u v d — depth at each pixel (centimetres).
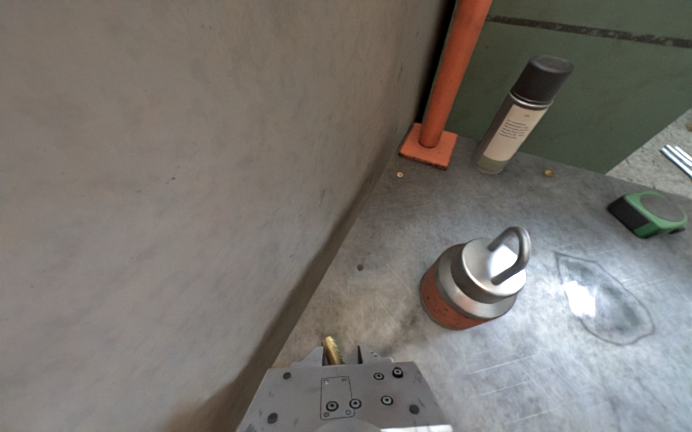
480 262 22.5
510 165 48.8
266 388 15.9
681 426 24.5
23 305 9.2
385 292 33.0
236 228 18.9
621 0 42.3
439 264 26.2
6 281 8.5
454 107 69.7
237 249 20.0
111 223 10.9
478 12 31.5
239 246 20.1
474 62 59.3
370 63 31.3
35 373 10.3
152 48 9.9
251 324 27.5
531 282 33.8
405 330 30.1
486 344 29.1
